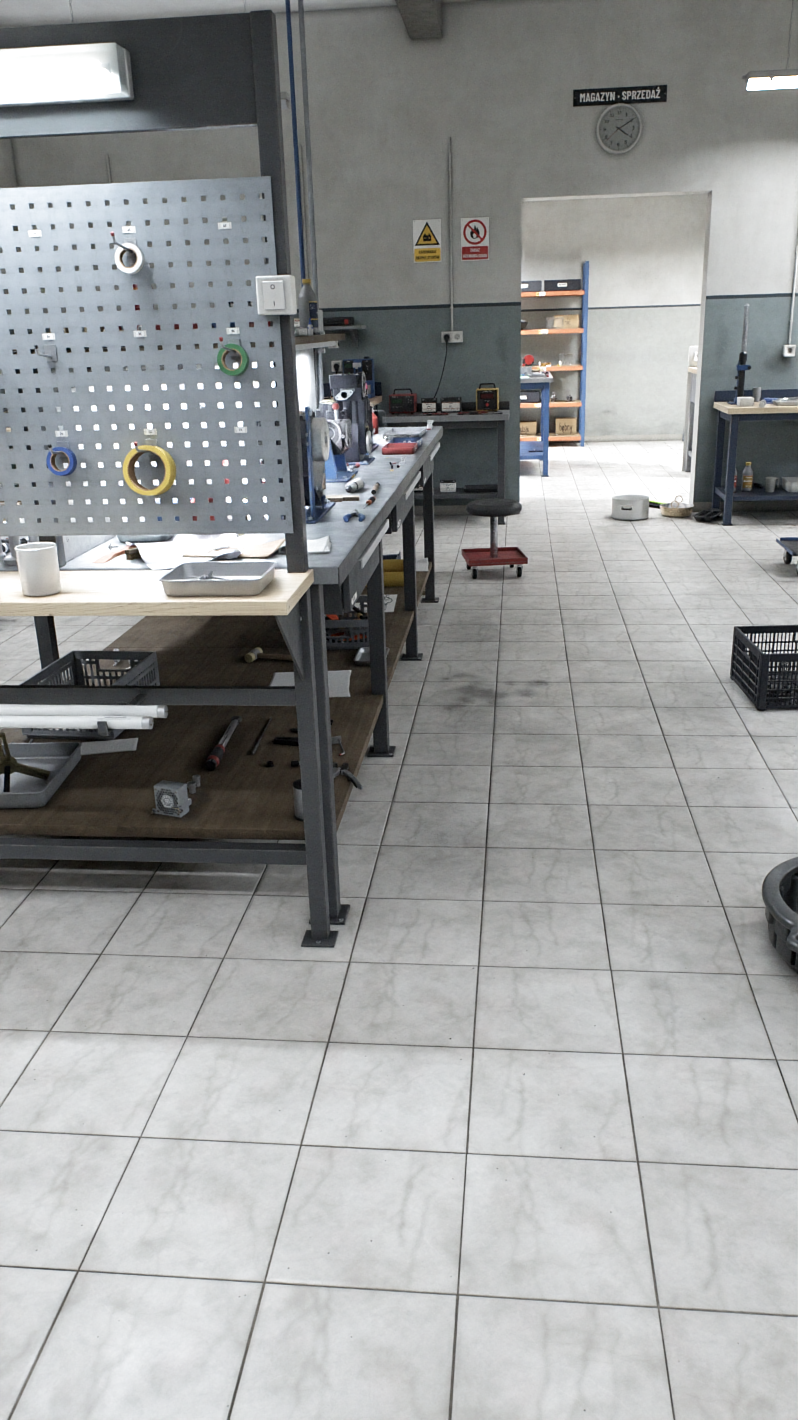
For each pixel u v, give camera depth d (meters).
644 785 3.420
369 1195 1.839
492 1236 1.749
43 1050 2.239
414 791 3.428
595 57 7.225
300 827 2.697
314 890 2.564
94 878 2.942
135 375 2.189
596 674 4.504
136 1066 2.181
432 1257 1.713
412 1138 1.965
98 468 2.262
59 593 2.185
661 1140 1.942
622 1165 1.887
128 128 2.048
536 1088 2.084
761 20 7.060
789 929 2.334
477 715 4.076
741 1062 2.138
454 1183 1.859
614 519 7.977
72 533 2.317
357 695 3.650
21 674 4.743
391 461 4.149
